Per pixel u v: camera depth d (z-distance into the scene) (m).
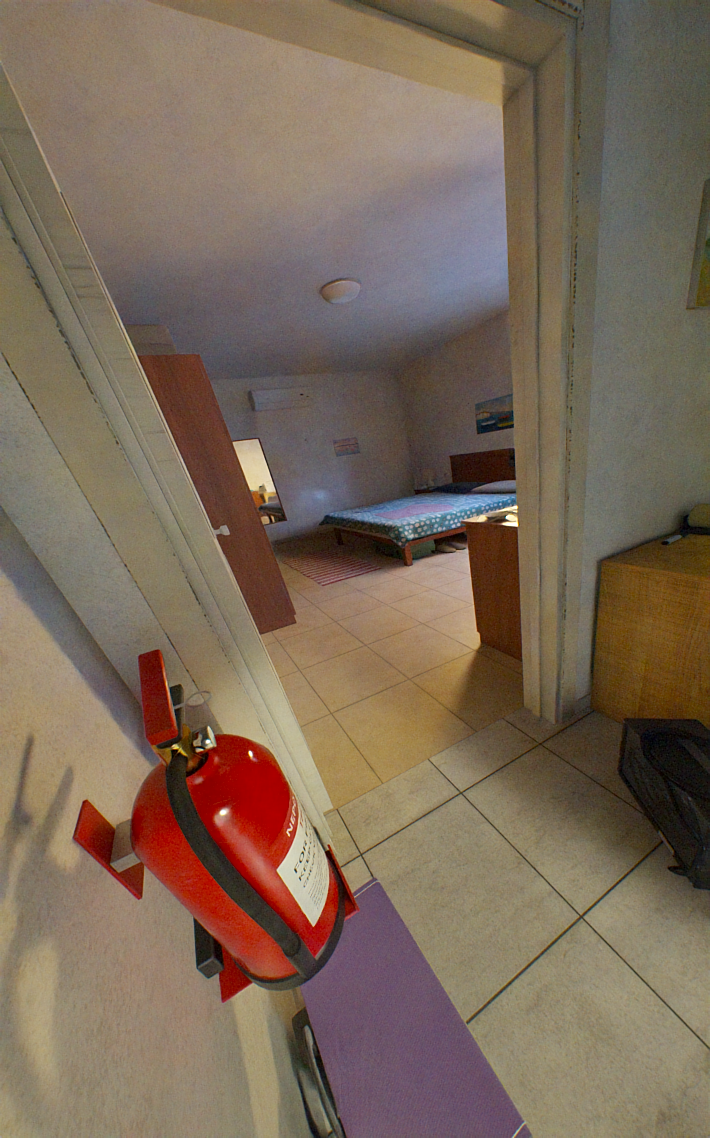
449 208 1.832
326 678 1.702
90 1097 0.204
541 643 1.121
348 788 1.110
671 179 0.722
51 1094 0.185
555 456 0.835
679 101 0.674
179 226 1.655
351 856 0.918
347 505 5.443
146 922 0.330
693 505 1.177
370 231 1.915
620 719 1.178
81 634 0.484
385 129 1.331
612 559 1.000
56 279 0.394
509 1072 0.570
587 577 1.034
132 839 0.309
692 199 0.763
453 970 0.690
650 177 0.698
